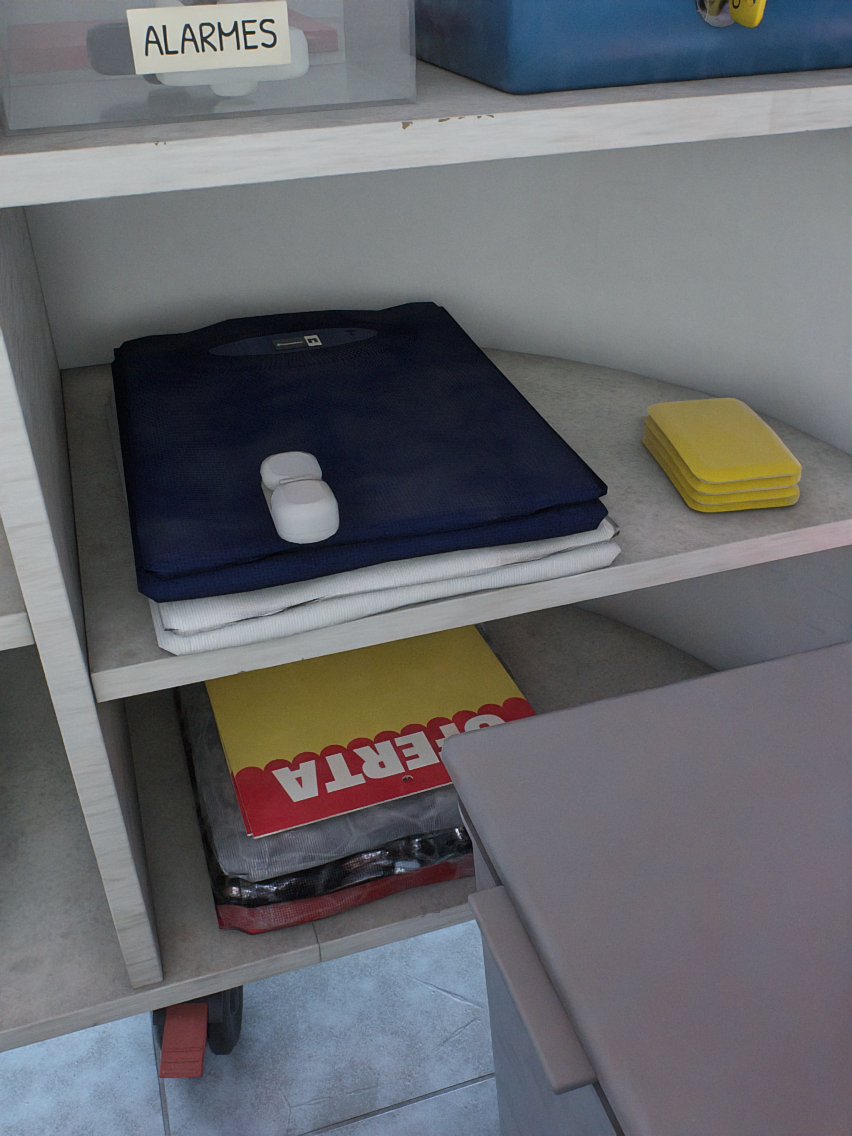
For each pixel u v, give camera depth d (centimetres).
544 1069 37.5
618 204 73.0
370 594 52.8
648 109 44.1
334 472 55.2
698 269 71.6
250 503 53.5
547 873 43.3
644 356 77.3
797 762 48.4
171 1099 66.8
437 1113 65.7
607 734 50.2
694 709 51.6
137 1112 66.1
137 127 41.2
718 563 58.8
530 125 42.9
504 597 55.3
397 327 72.3
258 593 51.7
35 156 37.9
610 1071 36.3
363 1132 64.8
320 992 73.0
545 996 39.7
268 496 49.9
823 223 63.6
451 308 82.2
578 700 81.7
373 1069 68.2
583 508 54.0
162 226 78.1
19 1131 65.2
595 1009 38.1
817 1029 37.3
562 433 70.1
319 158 41.0
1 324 40.3
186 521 51.5
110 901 56.9
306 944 63.5
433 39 51.9
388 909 65.6
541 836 45.0
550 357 81.0
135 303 80.3
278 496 47.7
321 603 52.1
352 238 80.3
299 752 66.8
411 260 80.8
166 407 62.0
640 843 44.6
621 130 44.2
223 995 66.1
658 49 46.3
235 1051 69.5
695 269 71.7
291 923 63.9
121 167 39.0
